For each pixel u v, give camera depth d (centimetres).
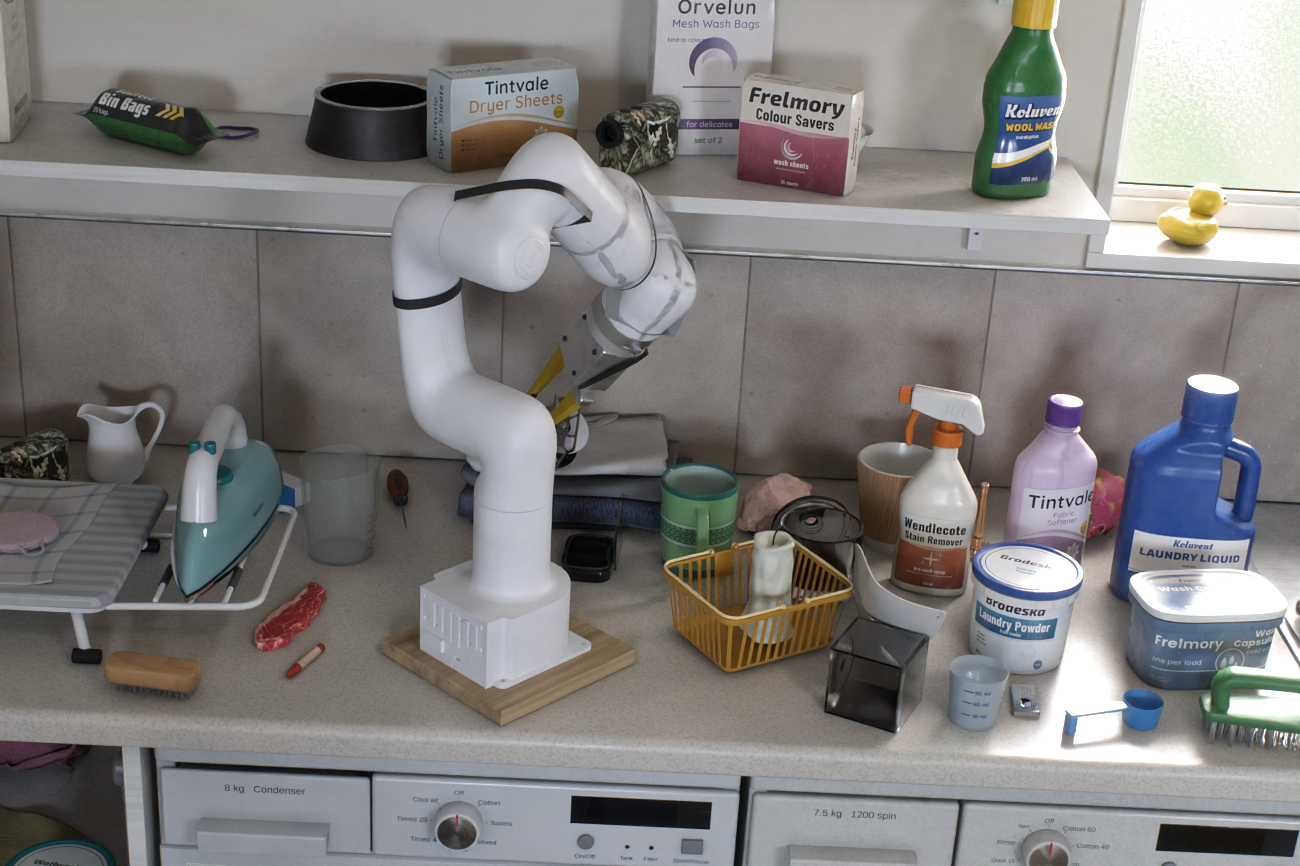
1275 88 245.6
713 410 246.0
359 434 247.4
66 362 243.4
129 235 236.6
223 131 222.9
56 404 245.7
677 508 219.6
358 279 238.9
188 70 229.3
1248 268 238.0
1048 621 204.5
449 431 194.3
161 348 242.6
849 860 197.8
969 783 192.9
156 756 195.7
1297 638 218.4
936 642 212.6
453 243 182.4
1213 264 237.8
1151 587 207.1
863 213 210.2
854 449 248.2
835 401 245.5
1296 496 250.9
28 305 240.3
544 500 194.3
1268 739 195.8
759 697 200.0
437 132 212.9
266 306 240.3
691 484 226.5
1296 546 240.2
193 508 197.7
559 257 237.7
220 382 244.5
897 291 239.5
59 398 245.4
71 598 194.8
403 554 224.5
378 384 244.6
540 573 197.4
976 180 215.8
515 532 193.9
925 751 192.5
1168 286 239.2
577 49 228.3
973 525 219.9
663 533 223.0
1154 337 242.0
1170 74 244.9
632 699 198.2
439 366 195.4
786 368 243.7
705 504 218.4
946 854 200.2
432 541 227.9
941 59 228.7
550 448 192.1
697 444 247.9
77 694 193.2
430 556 224.4
